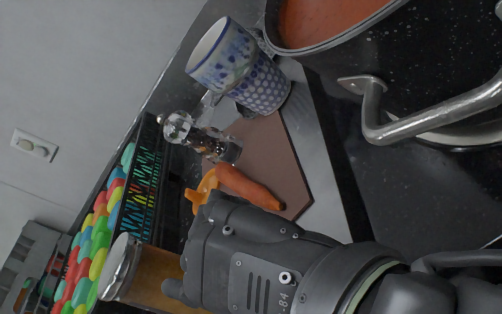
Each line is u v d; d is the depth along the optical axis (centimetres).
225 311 19.8
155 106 87.4
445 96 19.5
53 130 93.4
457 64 17.0
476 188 22.2
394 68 18.5
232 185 45.0
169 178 71.4
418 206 25.4
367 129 17.8
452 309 11.9
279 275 17.5
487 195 21.4
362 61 18.8
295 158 39.7
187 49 78.6
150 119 81.4
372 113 18.6
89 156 99.2
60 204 111.0
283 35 28.3
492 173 21.7
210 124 71.3
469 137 23.7
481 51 16.1
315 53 19.4
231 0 72.2
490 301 10.7
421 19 15.2
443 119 14.4
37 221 116.0
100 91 86.6
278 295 17.4
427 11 14.8
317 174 35.6
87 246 77.1
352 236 28.5
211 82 44.8
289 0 31.6
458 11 14.5
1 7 72.9
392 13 15.1
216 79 44.2
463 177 23.3
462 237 21.6
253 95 46.4
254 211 20.0
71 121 91.8
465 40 15.7
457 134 24.6
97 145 96.9
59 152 98.0
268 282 17.7
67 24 76.1
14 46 78.6
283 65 54.3
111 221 61.6
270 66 46.4
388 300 12.8
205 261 20.1
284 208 37.2
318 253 17.5
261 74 45.4
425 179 25.9
